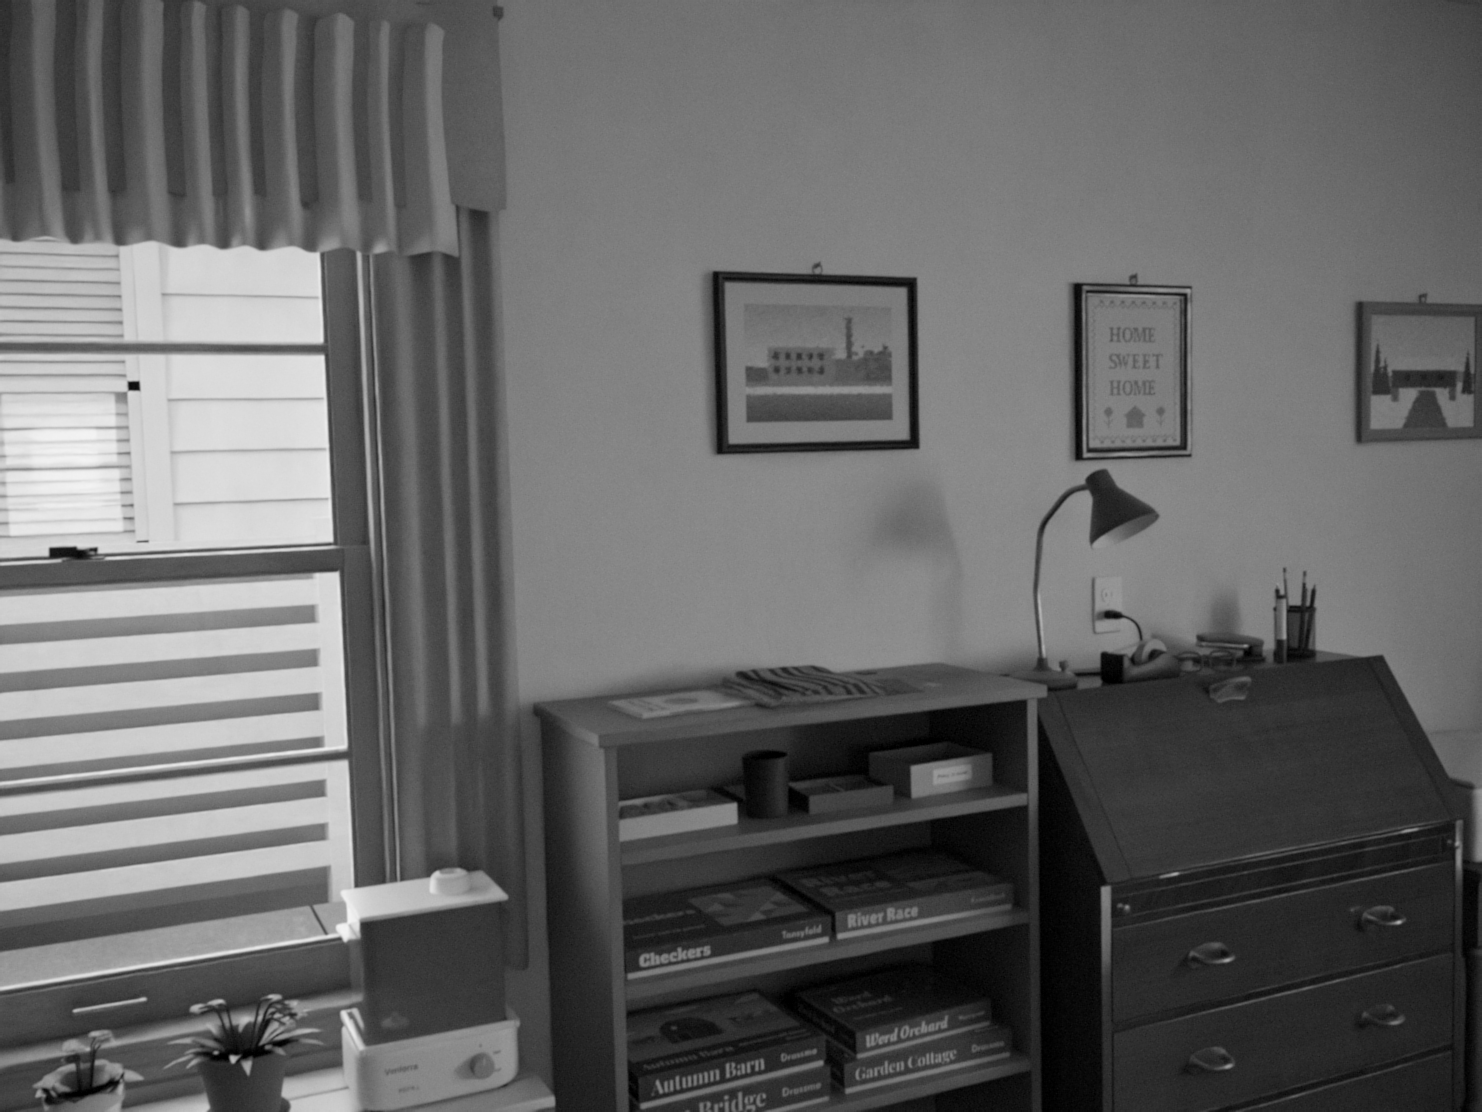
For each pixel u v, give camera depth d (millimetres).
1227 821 2463
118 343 2172
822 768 2573
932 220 2629
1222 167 2906
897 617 2645
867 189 2569
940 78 2619
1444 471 3222
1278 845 2471
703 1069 2197
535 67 2304
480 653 2269
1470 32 3179
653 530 2434
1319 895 2533
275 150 2047
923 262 2626
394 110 2131
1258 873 2470
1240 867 2451
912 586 2655
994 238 2687
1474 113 3198
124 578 2150
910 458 2638
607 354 2382
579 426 2369
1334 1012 2564
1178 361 2874
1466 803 2726
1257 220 2953
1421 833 2632
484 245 2239
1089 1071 2381
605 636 2408
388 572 2217
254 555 2225
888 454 2618
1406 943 2631
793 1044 2265
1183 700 2580
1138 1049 2379
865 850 2620
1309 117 2996
